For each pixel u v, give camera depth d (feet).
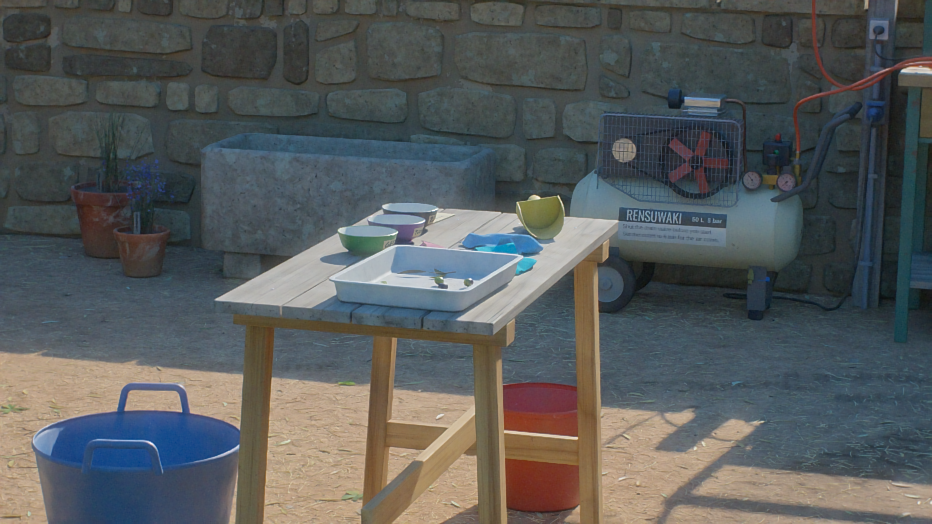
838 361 22.873
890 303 25.626
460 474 18.764
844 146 25.539
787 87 25.638
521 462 17.664
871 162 24.957
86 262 26.899
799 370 22.483
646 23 25.909
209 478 15.408
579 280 16.445
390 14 26.702
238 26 27.263
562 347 23.227
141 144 27.334
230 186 25.894
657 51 25.937
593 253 16.354
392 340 16.945
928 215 25.510
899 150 25.464
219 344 23.059
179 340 23.185
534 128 26.493
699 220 24.439
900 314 23.655
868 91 24.909
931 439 20.101
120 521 15.243
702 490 18.451
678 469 19.020
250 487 14.408
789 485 18.634
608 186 24.810
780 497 18.308
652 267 25.682
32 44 28.036
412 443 17.072
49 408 20.506
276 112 27.316
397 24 26.722
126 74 27.748
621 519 17.669
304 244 25.783
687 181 24.712
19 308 24.463
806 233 25.866
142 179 25.999
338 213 25.602
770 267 24.537
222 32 27.299
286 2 27.091
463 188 25.220
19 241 28.150
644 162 24.400
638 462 19.204
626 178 24.872
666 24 25.858
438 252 14.821
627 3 25.883
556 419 17.528
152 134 27.882
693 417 20.647
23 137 28.287
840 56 25.365
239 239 25.987
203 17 27.362
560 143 26.515
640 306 25.206
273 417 20.379
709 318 24.679
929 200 25.419
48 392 21.043
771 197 24.345
